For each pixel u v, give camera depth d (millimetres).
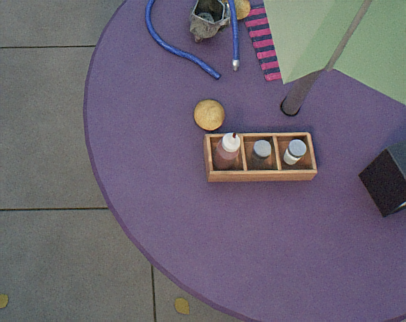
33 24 2690
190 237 1559
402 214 1579
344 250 1541
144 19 1844
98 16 2704
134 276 2220
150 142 1672
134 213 1588
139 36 1818
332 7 1034
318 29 1080
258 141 1586
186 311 2165
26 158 2421
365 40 1081
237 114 1706
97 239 2279
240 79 1753
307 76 1529
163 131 1686
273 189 1611
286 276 1515
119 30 1828
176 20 1841
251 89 1739
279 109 1711
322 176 1625
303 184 1616
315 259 1532
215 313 2162
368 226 1566
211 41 1808
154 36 1803
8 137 2460
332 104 1716
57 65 2600
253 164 1638
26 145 2444
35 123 2485
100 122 1699
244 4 1819
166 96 1732
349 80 1748
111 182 1624
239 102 1721
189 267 1527
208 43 1805
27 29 2679
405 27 1037
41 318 2161
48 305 2180
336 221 1573
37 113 2504
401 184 1453
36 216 2320
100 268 2234
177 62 1779
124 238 2280
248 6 1824
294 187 1613
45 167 2404
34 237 2285
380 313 1475
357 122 1691
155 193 1610
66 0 2743
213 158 1636
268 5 1214
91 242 2275
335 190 1608
